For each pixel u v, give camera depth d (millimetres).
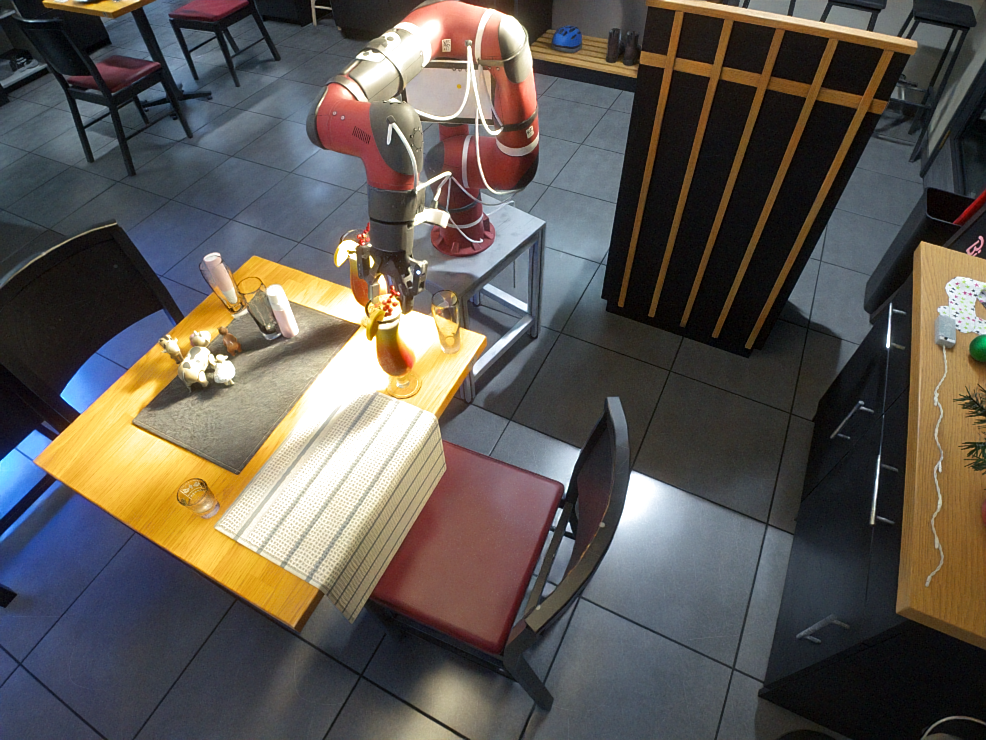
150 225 2812
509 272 2506
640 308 2217
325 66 3951
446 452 1408
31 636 1566
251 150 3241
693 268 1962
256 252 2644
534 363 2175
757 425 1973
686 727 1403
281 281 1398
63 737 1402
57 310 1418
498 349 2042
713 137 1597
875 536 1091
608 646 1535
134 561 1710
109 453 1093
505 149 1335
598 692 1463
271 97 3670
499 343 2060
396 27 1017
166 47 4333
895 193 2841
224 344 1234
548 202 2830
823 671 1140
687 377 2116
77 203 2969
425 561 1231
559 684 1478
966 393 1073
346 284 2484
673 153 1690
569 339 2248
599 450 1099
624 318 2314
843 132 1423
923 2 2640
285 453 1083
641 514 1777
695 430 1967
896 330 1402
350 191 2937
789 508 1773
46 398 1397
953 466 973
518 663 1153
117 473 1064
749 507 1780
